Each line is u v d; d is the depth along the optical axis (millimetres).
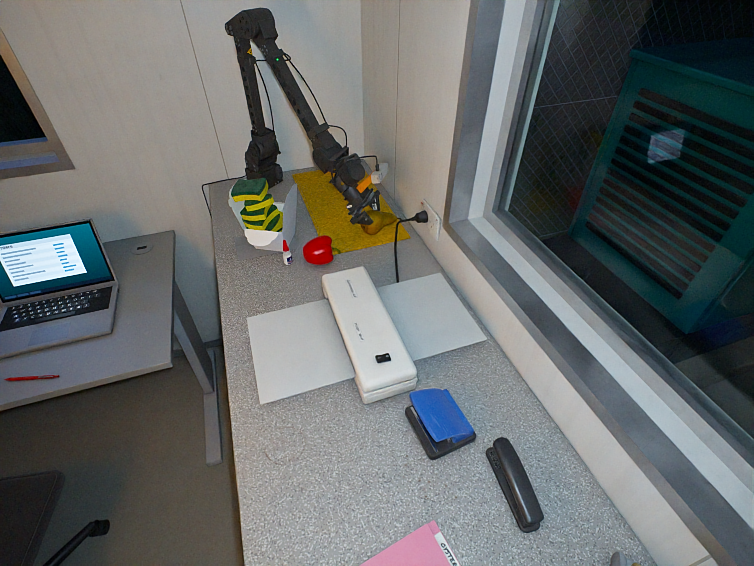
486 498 727
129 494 1584
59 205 1445
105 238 1575
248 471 761
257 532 687
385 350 875
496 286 934
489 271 949
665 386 690
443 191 1090
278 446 796
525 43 820
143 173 1471
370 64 1399
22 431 1775
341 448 794
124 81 1280
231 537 1477
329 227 1336
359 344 887
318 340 946
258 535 683
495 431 820
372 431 819
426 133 1108
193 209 1618
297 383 860
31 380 1107
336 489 738
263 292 1116
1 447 1722
